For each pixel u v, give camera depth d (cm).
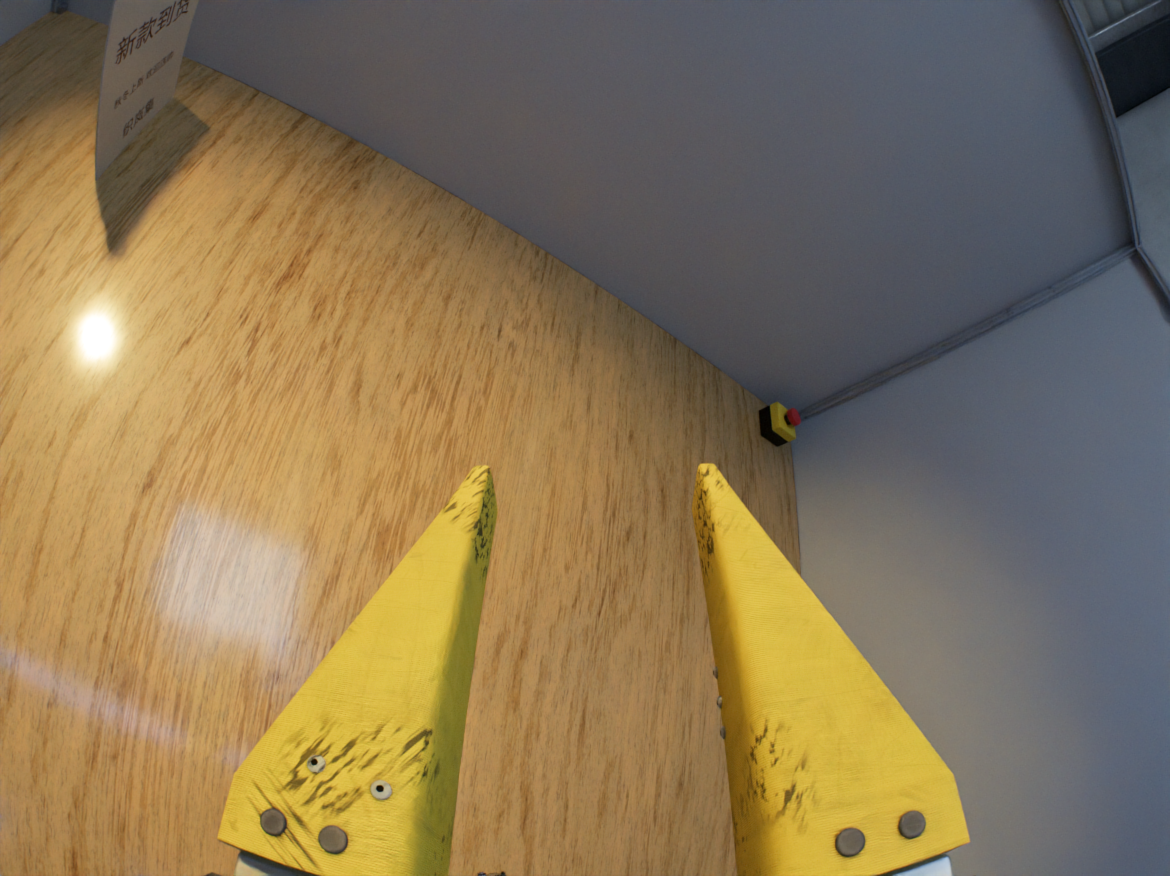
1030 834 45.1
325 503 53.8
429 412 66.7
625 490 83.9
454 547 10.2
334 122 70.5
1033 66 45.0
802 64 57.6
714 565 10.4
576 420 82.7
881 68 54.8
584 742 62.4
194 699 36.8
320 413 57.0
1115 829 32.8
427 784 6.5
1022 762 53.7
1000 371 85.9
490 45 60.3
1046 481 71.0
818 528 110.0
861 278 88.6
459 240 80.6
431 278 74.4
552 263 92.9
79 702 28.1
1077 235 66.3
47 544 31.2
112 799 26.0
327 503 54.0
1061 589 61.8
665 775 67.8
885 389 108.9
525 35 58.9
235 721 38.6
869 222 78.0
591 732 63.6
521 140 74.0
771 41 55.6
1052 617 61.2
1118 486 58.2
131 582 36.7
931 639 78.8
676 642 79.0
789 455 123.3
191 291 49.9
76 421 36.8
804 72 58.5
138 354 43.7
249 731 39.1
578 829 56.2
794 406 124.0
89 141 41.9
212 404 48.5
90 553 34.5
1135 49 55.3
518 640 62.7
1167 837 23.4
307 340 58.7
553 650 65.2
